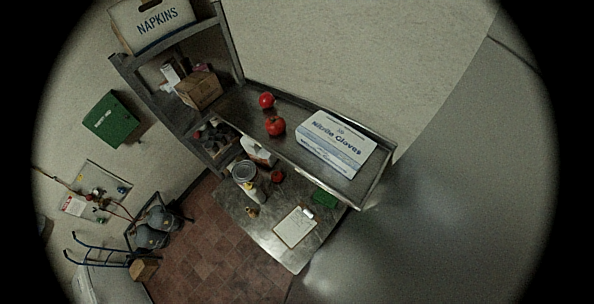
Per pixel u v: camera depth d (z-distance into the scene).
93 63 0.420
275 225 0.832
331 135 0.425
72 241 0.574
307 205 0.879
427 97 0.274
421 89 0.271
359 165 0.374
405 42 0.219
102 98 0.579
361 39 0.276
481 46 0.102
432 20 0.150
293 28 0.350
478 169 0.078
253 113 0.591
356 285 0.162
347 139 0.415
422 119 0.322
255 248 1.553
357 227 0.408
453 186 0.104
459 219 0.077
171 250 1.533
